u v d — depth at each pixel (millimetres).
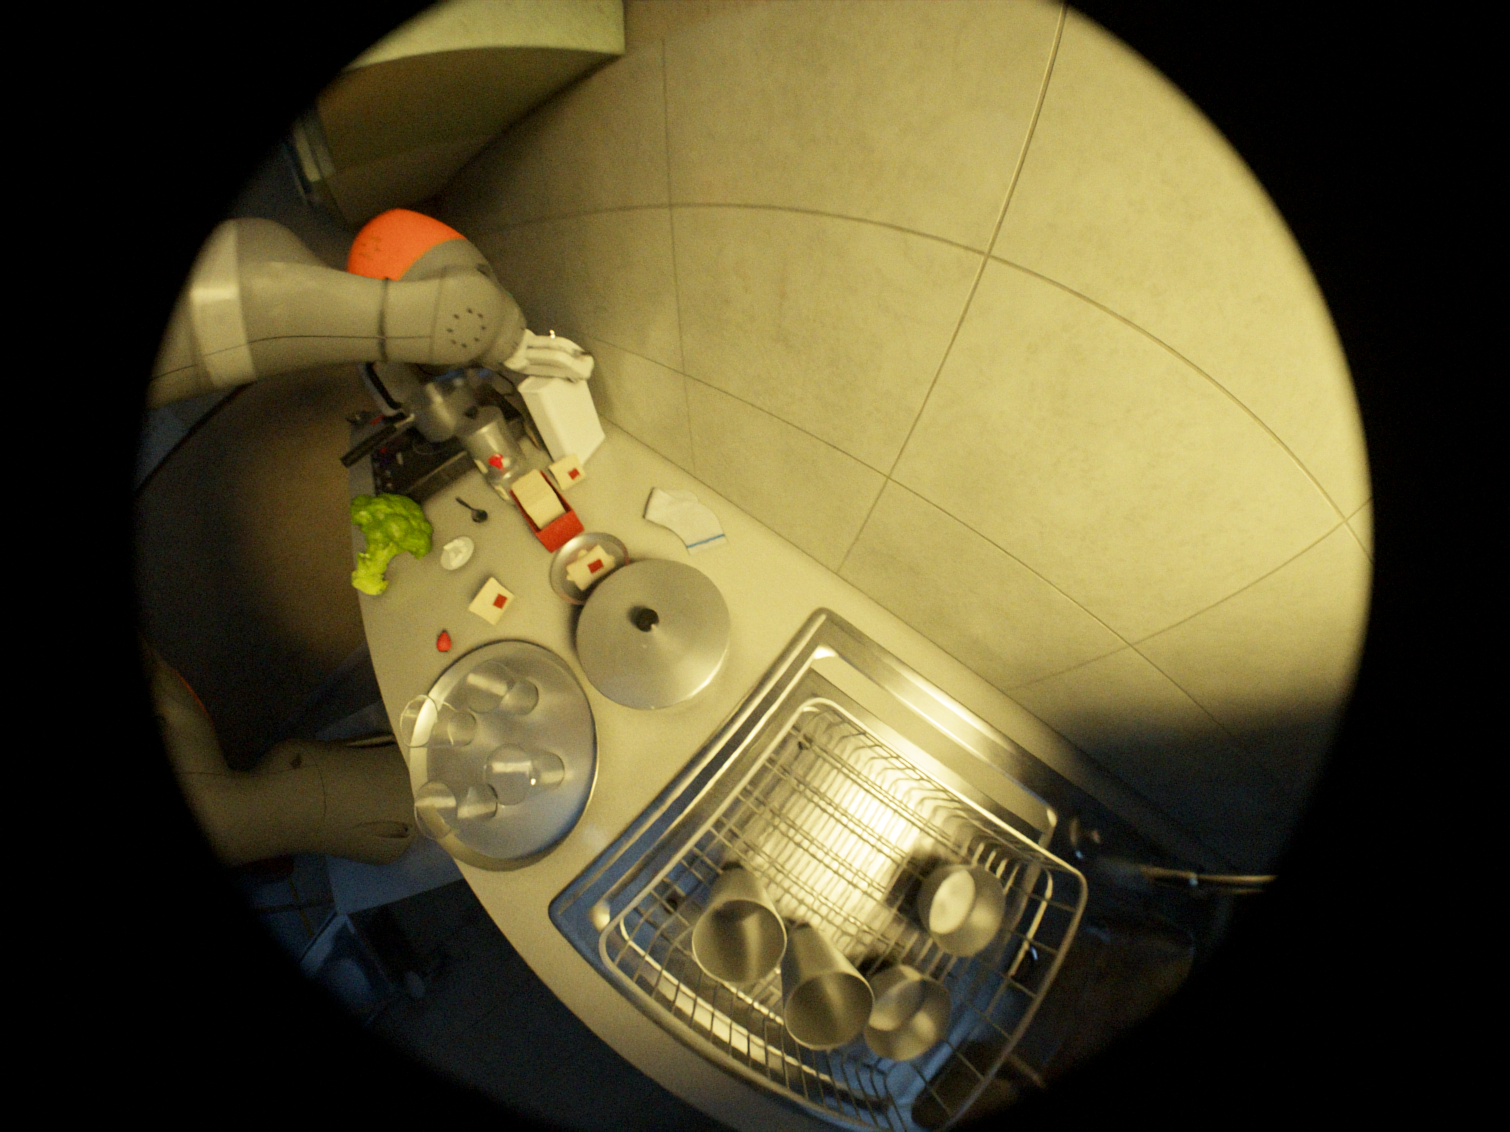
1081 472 173
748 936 189
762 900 179
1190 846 185
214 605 407
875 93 101
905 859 250
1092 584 206
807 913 230
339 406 641
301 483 620
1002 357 170
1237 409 79
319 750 230
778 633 411
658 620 320
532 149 258
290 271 82
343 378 614
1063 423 165
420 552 407
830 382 276
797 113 131
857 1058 125
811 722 351
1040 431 180
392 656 337
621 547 468
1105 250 92
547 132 228
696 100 149
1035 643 284
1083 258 103
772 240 214
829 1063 124
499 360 327
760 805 296
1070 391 151
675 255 278
